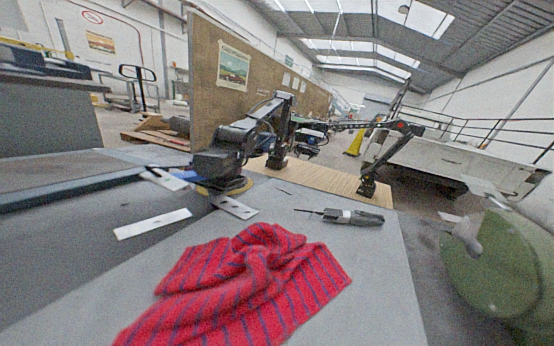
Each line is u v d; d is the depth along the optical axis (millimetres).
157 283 243
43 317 189
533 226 263
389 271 356
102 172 401
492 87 5219
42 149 484
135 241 292
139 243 291
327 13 6477
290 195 546
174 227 336
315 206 520
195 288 233
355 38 7840
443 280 368
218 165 323
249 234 335
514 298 218
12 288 205
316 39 8120
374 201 827
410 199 2332
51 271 228
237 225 378
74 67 335
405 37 6939
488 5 4059
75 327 187
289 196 539
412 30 6283
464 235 363
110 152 494
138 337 185
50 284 216
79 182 357
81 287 220
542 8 3625
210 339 200
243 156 416
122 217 330
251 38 7036
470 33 5209
